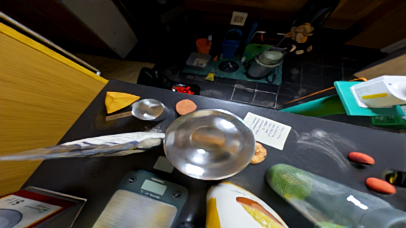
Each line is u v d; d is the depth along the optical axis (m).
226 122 0.261
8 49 0.172
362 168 0.255
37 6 0.931
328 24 1.708
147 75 0.895
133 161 0.260
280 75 1.429
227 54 1.472
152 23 1.638
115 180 0.246
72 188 0.241
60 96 0.249
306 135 0.282
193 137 0.277
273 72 1.447
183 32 1.712
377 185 0.230
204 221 0.221
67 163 0.258
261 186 0.243
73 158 0.262
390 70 1.198
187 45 1.615
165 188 0.226
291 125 0.291
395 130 1.184
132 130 0.285
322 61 1.517
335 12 1.523
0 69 0.172
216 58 1.490
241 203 0.162
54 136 0.266
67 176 0.249
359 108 0.383
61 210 0.198
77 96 0.280
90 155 0.142
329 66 1.485
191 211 0.227
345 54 1.560
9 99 0.189
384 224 0.097
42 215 0.184
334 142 0.276
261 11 1.720
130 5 1.953
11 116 0.197
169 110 0.305
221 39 1.660
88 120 0.294
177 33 1.704
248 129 0.215
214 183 0.231
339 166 0.257
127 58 1.527
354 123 1.210
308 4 1.282
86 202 0.232
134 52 1.566
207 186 0.242
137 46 1.606
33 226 0.165
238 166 0.196
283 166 0.236
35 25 1.185
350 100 0.394
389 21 1.277
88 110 0.304
